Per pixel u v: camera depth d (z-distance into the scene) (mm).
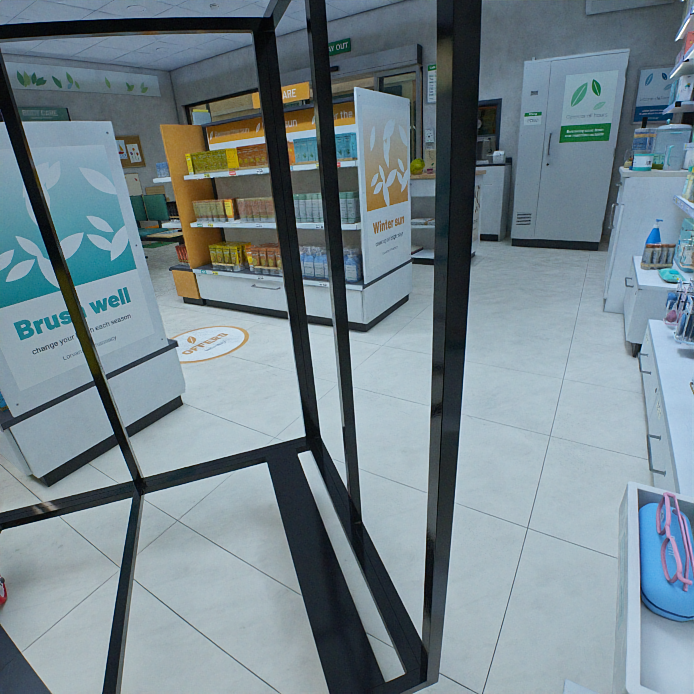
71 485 1481
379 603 816
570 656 856
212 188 3274
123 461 1596
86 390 1528
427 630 622
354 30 5207
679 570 401
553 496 1284
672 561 439
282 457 1262
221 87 6668
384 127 2351
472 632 926
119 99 6467
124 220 1542
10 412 1360
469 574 1064
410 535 1194
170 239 4884
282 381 2115
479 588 1025
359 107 2093
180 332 2875
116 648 756
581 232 4250
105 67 6174
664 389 1314
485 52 4556
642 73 3893
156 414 1843
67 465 1526
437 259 380
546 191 4271
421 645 667
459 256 365
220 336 2749
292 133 2693
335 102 2408
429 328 2625
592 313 2672
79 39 4977
